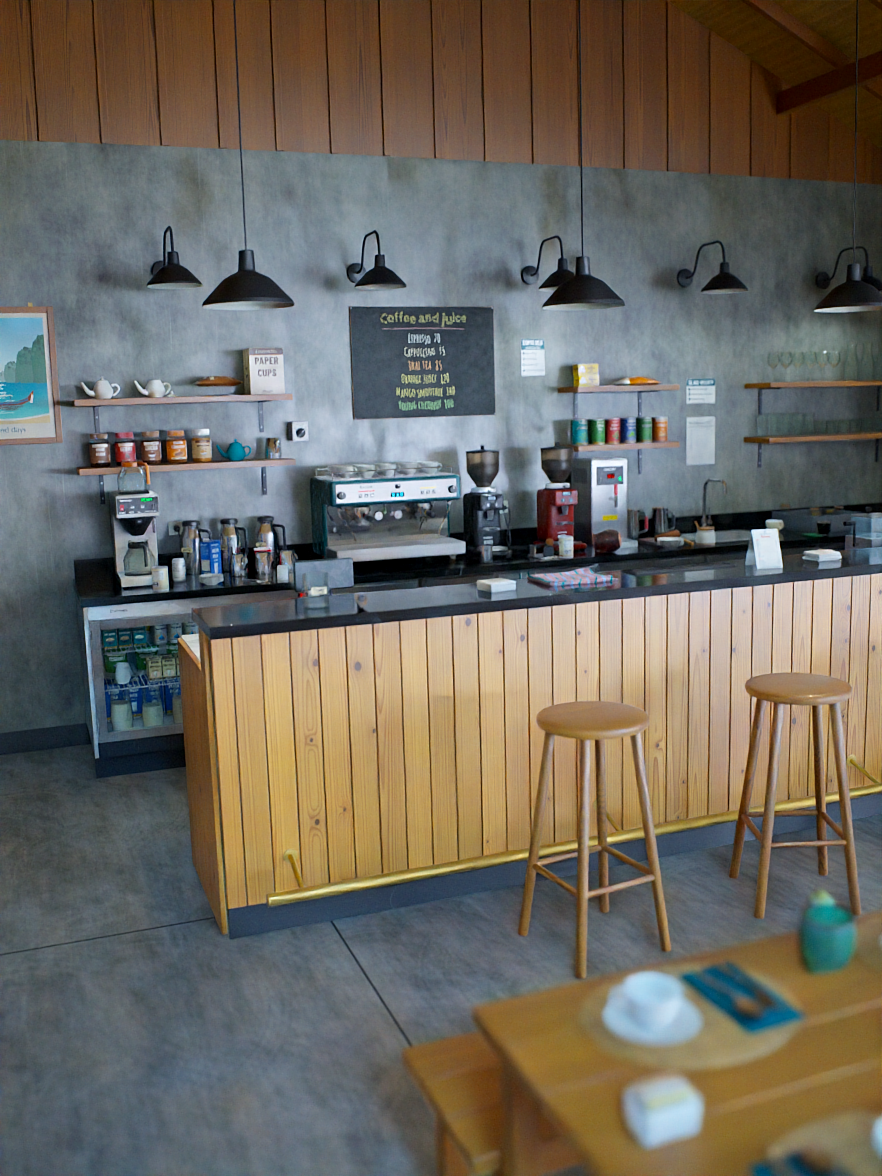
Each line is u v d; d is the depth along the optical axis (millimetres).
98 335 5705
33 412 5634
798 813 4009
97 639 5225
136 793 5177
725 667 4264
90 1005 3316
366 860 3848
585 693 4063
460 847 3970
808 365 7252
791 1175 1402
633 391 6827
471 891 4010
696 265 6712
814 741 3941
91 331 5690
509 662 3938
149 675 5476
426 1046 2271
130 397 5802
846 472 7475
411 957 3563
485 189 6322
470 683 3896
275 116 5851
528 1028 1787
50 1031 3177
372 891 3874
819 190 7103
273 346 6026
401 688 3818
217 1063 3003
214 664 3571
